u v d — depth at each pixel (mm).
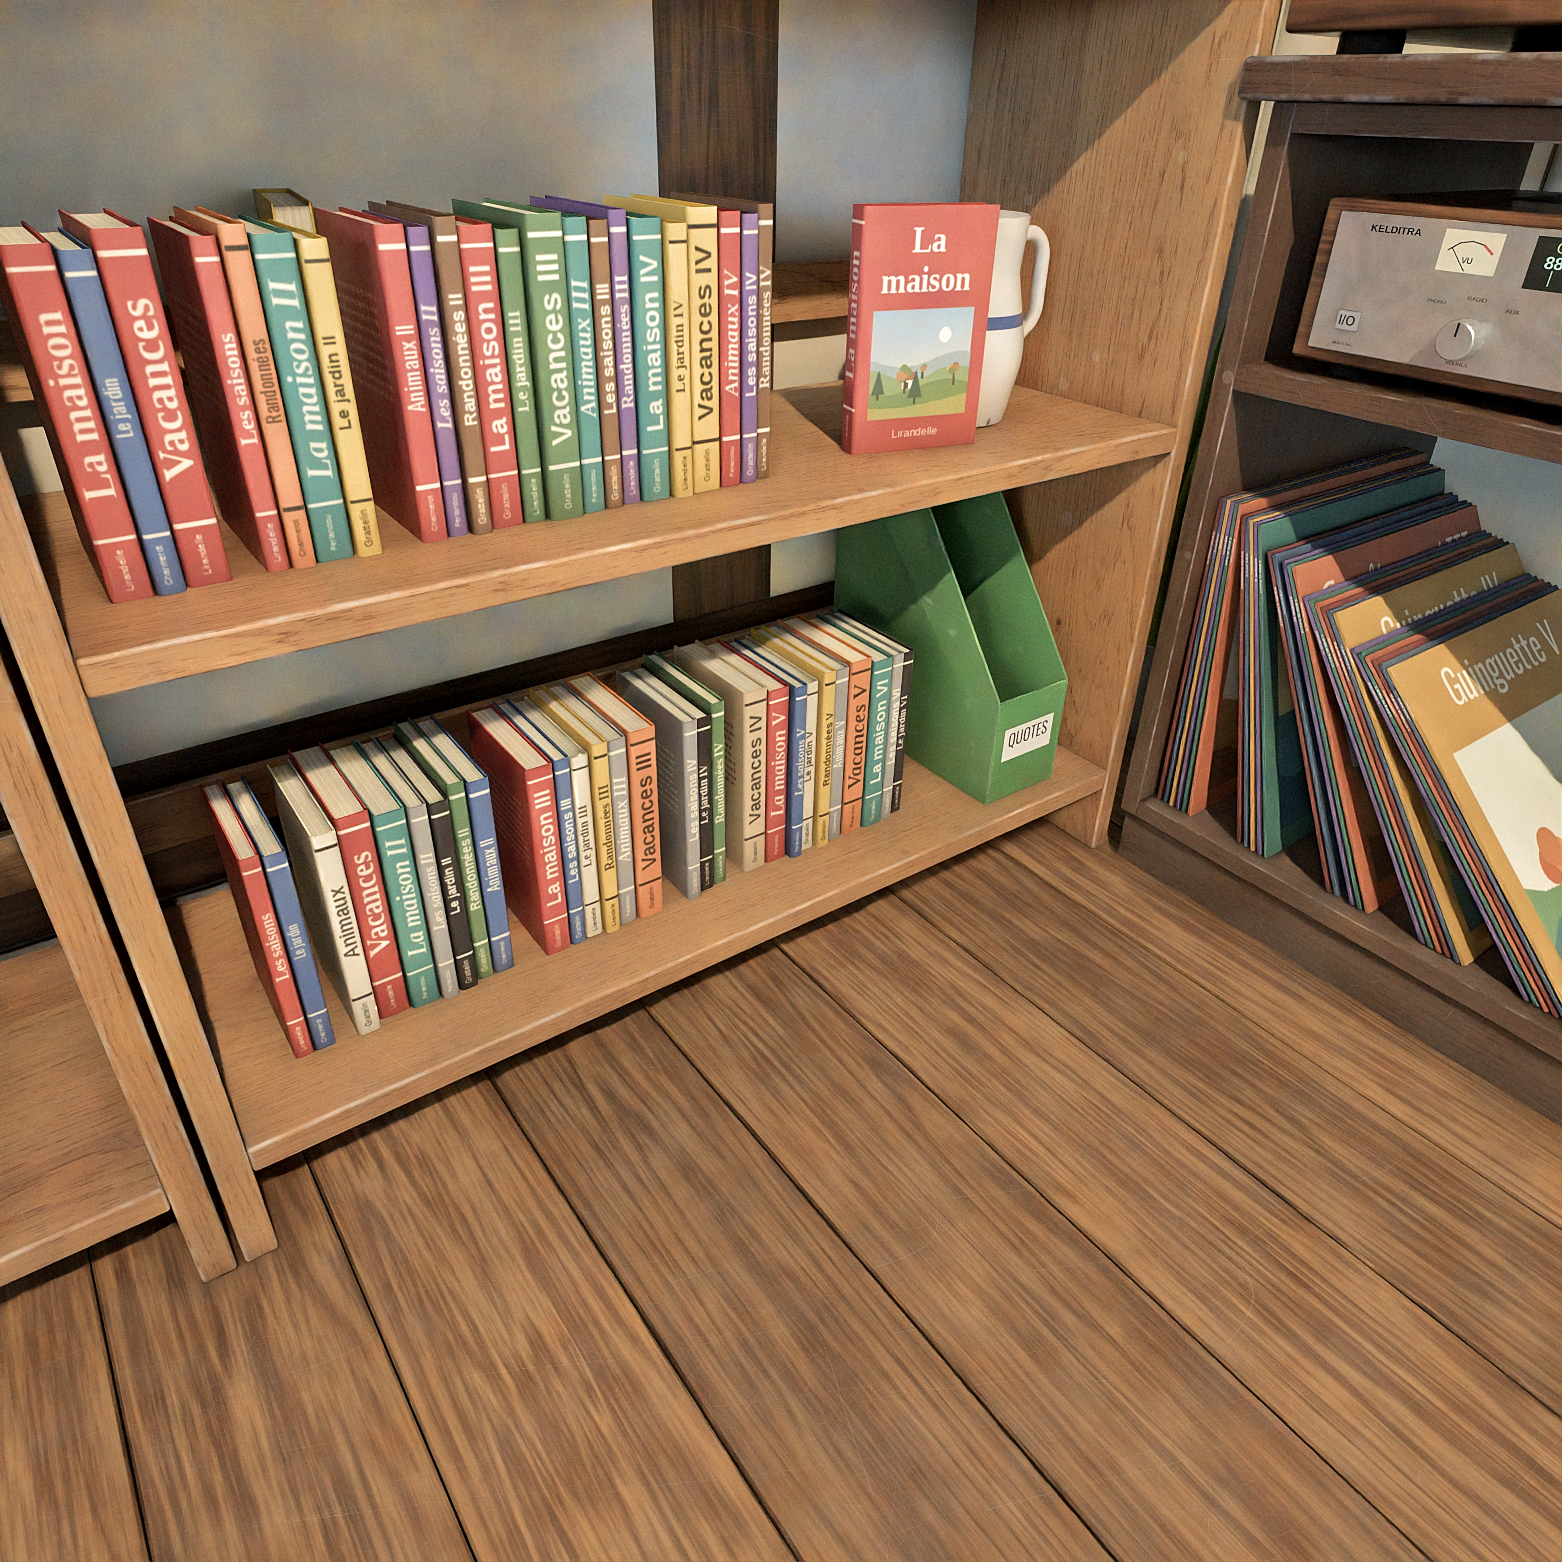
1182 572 1003
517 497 693
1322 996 998
